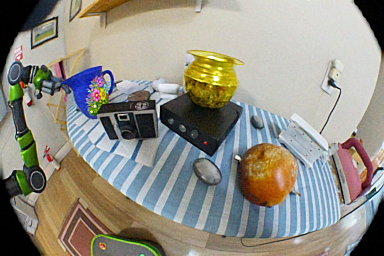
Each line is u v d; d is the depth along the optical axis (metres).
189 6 0.255
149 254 0.337
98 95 0.198
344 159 0.151
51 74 0.141
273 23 0.211
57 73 0.352
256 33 0.256
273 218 0.115
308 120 0.343
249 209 0.132
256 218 0.120
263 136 0.258
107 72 0.241
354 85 0.131
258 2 0.183
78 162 0.854
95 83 0.183
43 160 0.467
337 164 0.177
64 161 0.776
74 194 0.584
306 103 0.312
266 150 0.137
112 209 0.653
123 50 0.420
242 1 0.199
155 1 0.253
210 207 0.134
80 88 0.158
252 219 0.119
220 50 0.331
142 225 0.629
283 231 0.094
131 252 0.315
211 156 0.199
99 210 0.598
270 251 0.453
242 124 0.283
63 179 0.623
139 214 0.694
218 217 0.124
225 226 0.114
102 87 0.204
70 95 0.317
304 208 0.115
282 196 0.105
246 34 0.270
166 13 0.284
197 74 0.168
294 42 0.217
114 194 0.760
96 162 0.152
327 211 0.088
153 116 0.178
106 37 0.385
